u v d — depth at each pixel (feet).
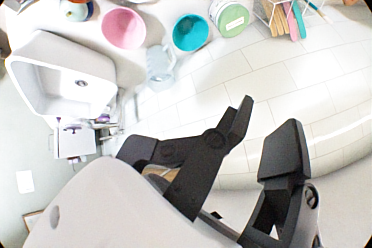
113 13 0.386
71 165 2.042
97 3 0.288
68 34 0.358
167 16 0.575
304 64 0.444
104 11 0.366
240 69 0.766
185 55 1.094
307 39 0.377
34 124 1.228
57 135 1.297
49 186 1.210
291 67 0.516
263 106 0.666
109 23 0.438
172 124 1.170
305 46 0.406
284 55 0.538
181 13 0.569
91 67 0.584
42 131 1.442
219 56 0.874
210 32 0.801
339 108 0.278
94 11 0.328
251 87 0.719
